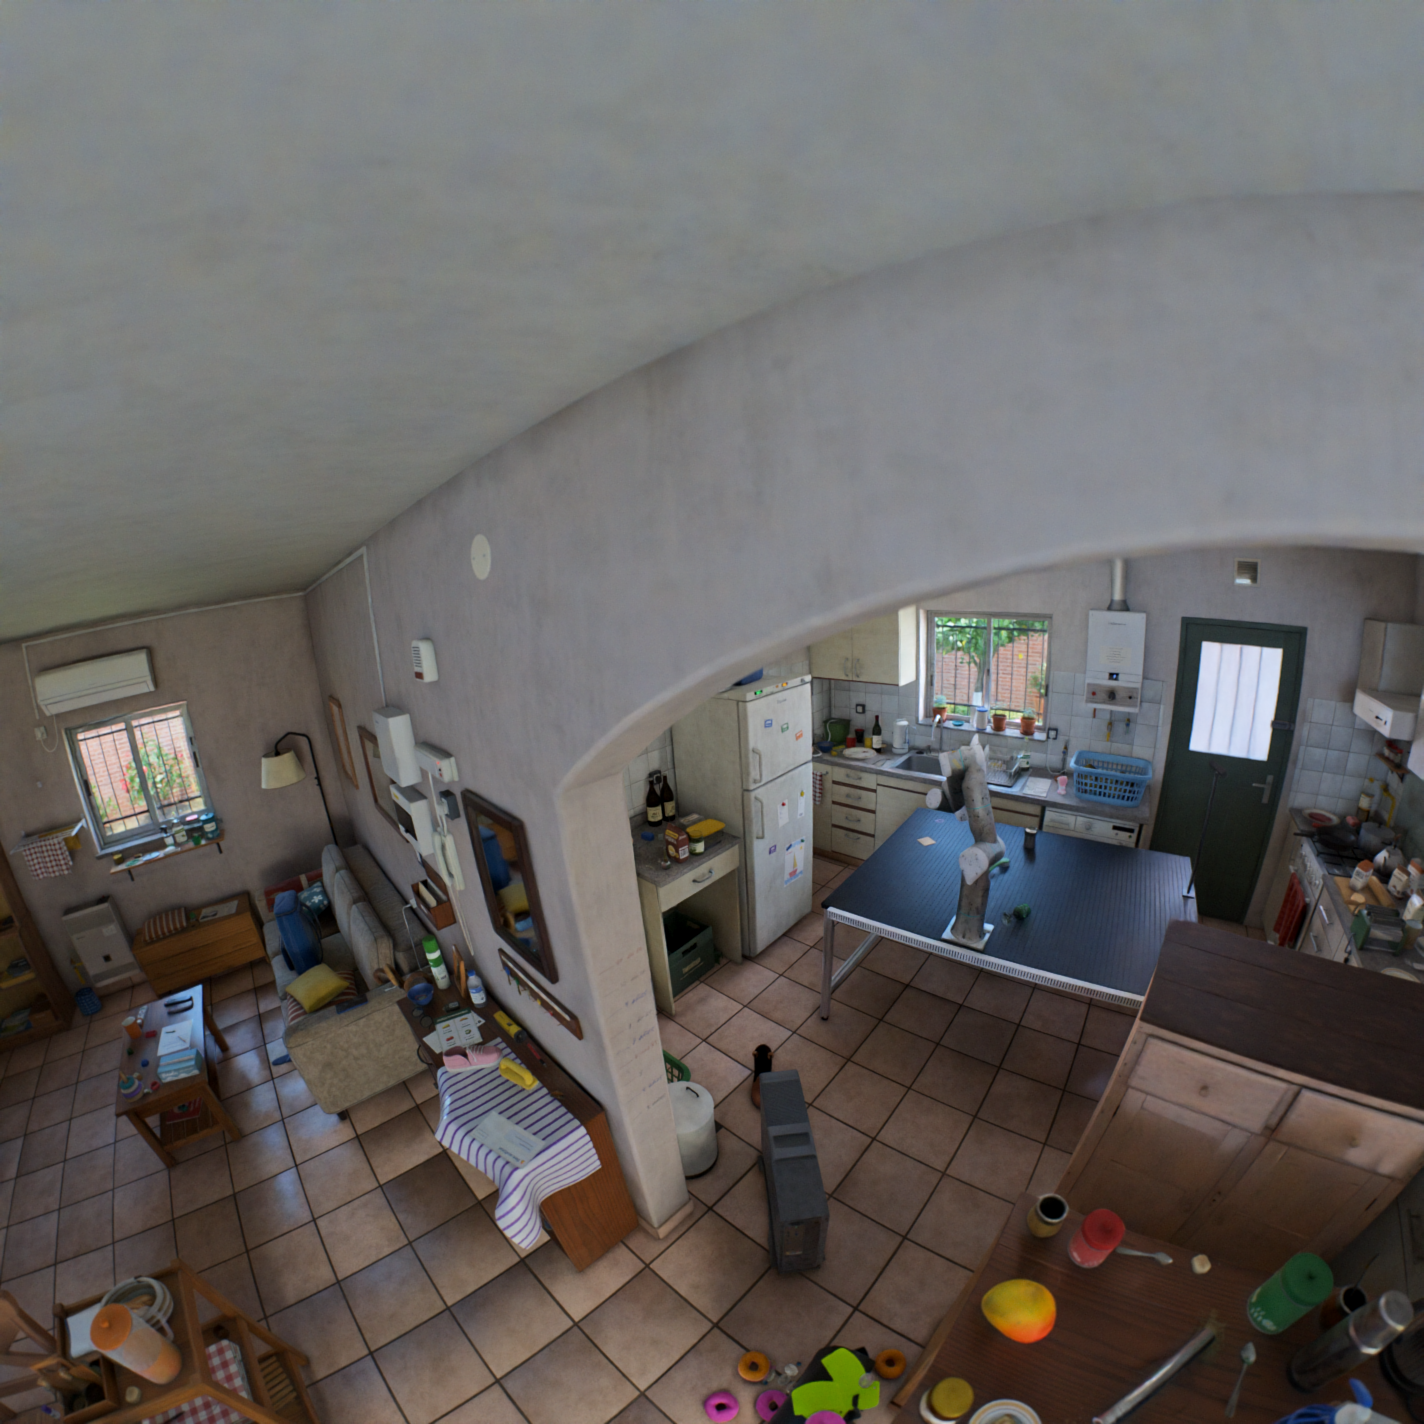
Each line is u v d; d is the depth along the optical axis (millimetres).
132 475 567
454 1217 1533
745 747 2827
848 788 4041
